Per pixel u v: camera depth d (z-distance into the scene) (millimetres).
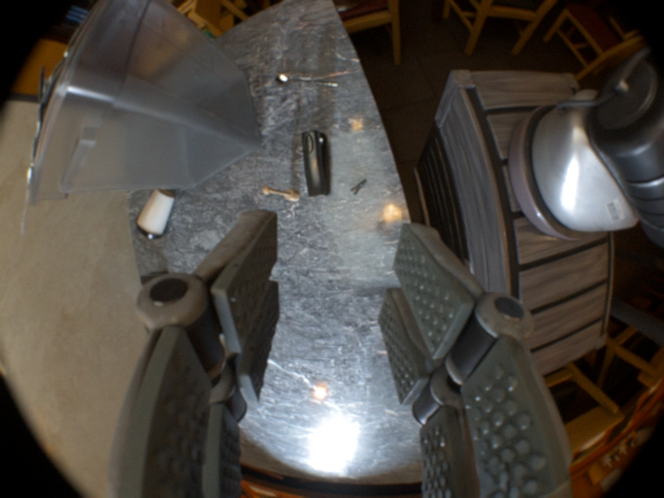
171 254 530
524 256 250
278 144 428
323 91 397
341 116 395
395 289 97
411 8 930
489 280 324
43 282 225
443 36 925
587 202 141
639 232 678
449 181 460
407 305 88
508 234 261
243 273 50
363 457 472
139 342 513
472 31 714
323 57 388
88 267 396
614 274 792
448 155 412
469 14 701
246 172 450
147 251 562
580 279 226
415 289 71
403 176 1089
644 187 54
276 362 484
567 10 337
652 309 604
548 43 719
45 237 249
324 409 473
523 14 466
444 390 54
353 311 429
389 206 395
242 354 62
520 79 218
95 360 331
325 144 398
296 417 497
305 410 486
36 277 202
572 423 356
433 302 58
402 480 458
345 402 457
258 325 71
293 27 391
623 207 105
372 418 448
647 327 122
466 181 349
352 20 666
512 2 438
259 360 66
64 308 281
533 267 250
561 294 237
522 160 204
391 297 93
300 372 473
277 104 420
